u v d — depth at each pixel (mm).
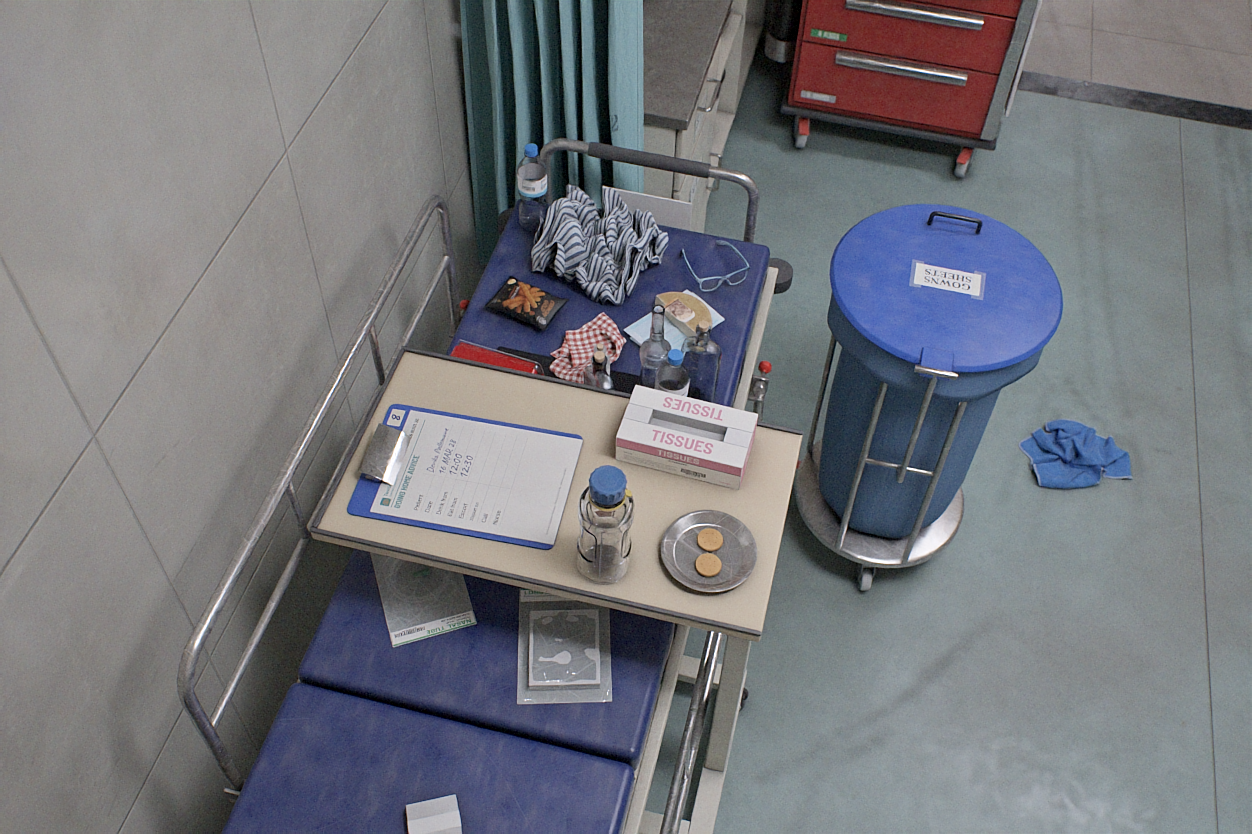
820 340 3509
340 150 2136
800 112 3908
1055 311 2382
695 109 2924
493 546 1872
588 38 2450
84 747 1706
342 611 1996
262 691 2296
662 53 2903
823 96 3842
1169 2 4681
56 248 1415
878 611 2959
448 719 1915
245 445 2009
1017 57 3571
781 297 3611
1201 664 2904
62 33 1347
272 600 1892
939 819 2643
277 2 1807
